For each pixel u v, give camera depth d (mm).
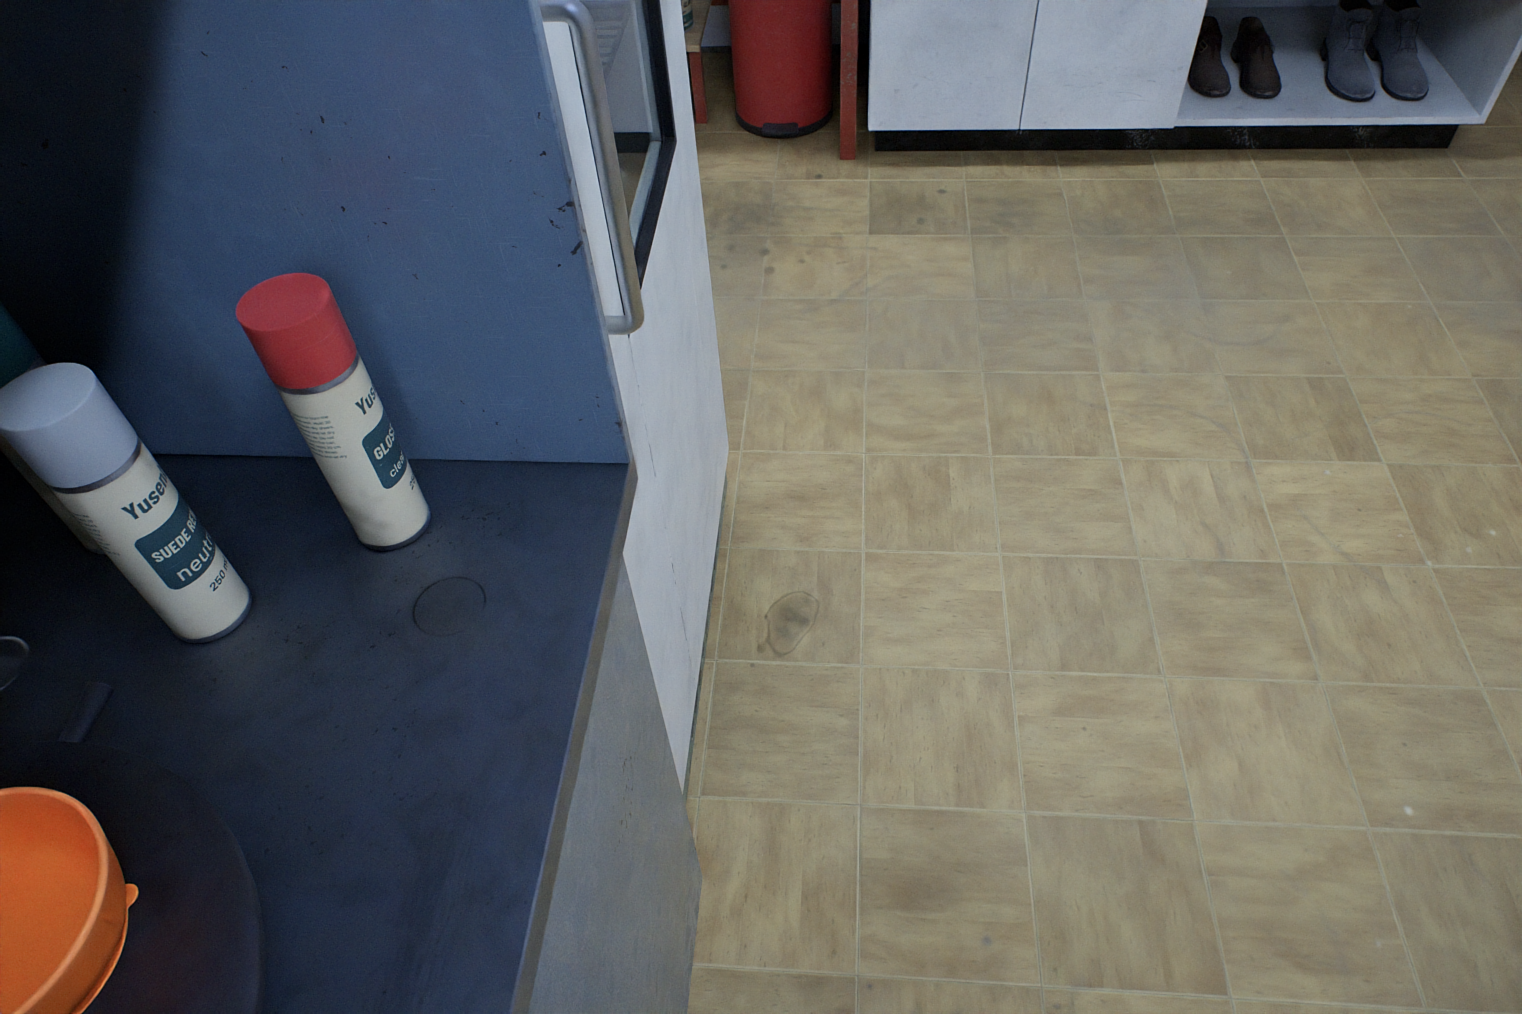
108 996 478
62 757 562
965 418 2039
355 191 594
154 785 548
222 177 593
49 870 508
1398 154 2574
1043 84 2448
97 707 587
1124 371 2106
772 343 2216
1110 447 1969
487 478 753
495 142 564
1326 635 1674
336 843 575
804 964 1379
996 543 1830
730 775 1564
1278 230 2392
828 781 1549
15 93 562
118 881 478
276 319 569
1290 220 2415
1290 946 1365
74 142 583
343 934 541
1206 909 1401
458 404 720
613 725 817
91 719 583
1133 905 1409
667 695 1277
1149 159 2613
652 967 1011
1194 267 2317
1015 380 2104
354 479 656
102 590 701
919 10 2339
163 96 557
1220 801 1499
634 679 893
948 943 1388
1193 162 2595
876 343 2200
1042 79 2439
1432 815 1471
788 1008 1344
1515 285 2221
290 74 542
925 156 2673
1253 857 1444
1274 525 1827
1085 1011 1325
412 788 594
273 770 606
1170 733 1574
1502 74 2372
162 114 565
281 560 711
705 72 3030
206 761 612
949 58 2417
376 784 597
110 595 698
